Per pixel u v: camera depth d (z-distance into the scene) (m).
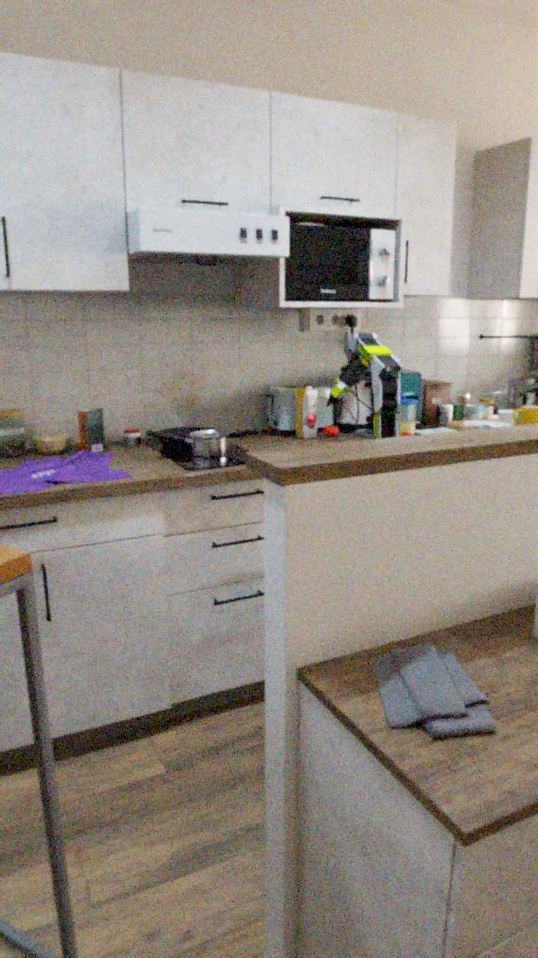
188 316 2.495
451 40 2.730
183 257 2.189
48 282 1.952
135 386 2.467
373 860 0.948
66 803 1.869
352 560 1.103
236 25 2.330
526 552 1.294
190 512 2.057
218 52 2.325
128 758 2.067
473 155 2.910
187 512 2.053
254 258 2.225
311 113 2.193
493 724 0.921
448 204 2.519
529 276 2.785
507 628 1.230
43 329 2.276
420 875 0.842
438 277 2.576
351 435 2.625
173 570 2.077
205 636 2.184
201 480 2.006
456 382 3.152
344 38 2.521
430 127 2.407
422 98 2.732
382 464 1.083
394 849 0.893
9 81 1.784
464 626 1.239
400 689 1.008
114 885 1.594
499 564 1.267
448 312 3.036
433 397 2.893
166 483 1.957
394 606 1.169
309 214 2.249
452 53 2.746
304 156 2.217
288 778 1.152
